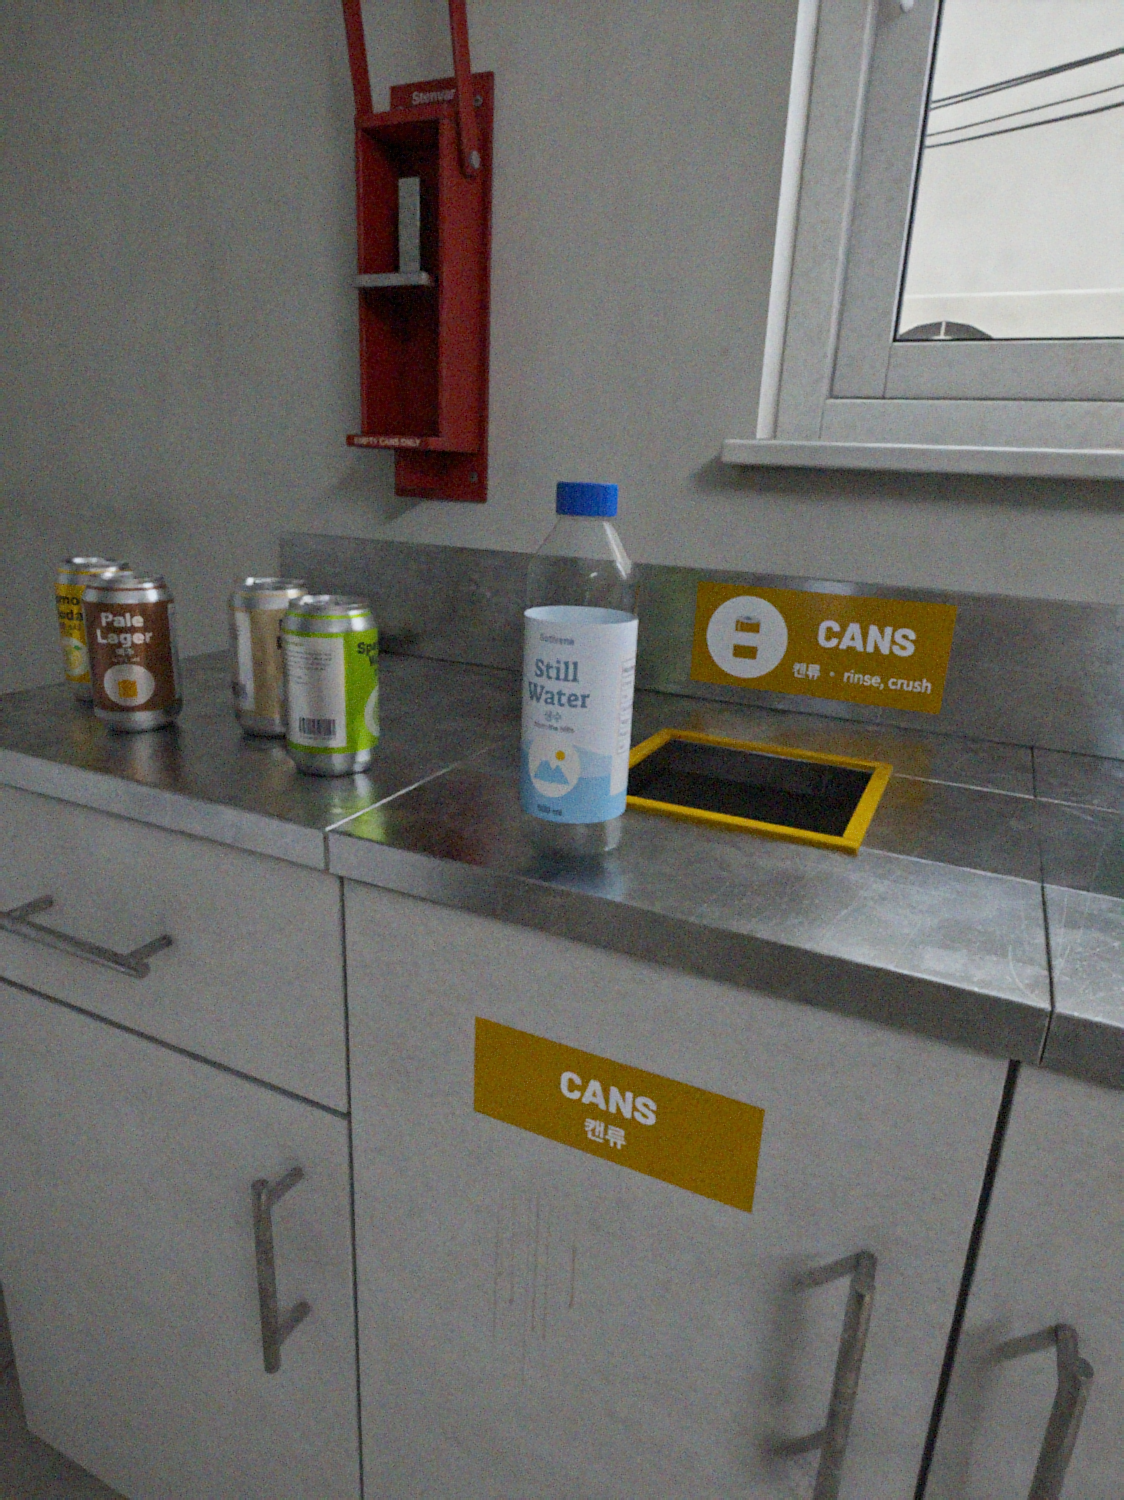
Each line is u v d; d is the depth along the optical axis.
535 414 0.941
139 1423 0.864
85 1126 0.773
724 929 0.456
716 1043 0.487
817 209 0.847
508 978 0.536
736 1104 0.490
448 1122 0.587
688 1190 0.518
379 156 0.894
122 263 1.120
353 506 1.065
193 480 1.159
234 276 1.056
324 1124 0.640
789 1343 0.516
